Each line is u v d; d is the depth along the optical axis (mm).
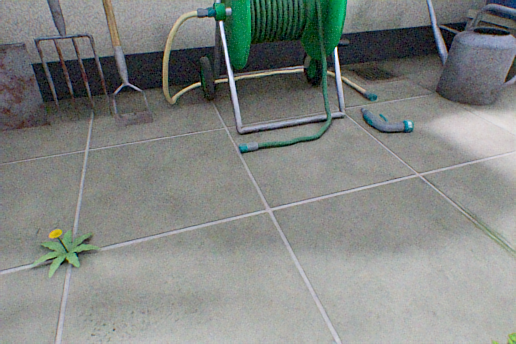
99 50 1341
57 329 599
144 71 1437
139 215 833
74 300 643
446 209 845
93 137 1144
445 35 1837
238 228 796
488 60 1237
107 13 1044
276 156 1045
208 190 911
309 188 916
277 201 873
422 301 638
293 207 854
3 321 610
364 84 1522
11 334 590
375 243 756
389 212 837
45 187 924
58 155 1059
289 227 797
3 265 711
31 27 1228
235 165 1006
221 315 617
